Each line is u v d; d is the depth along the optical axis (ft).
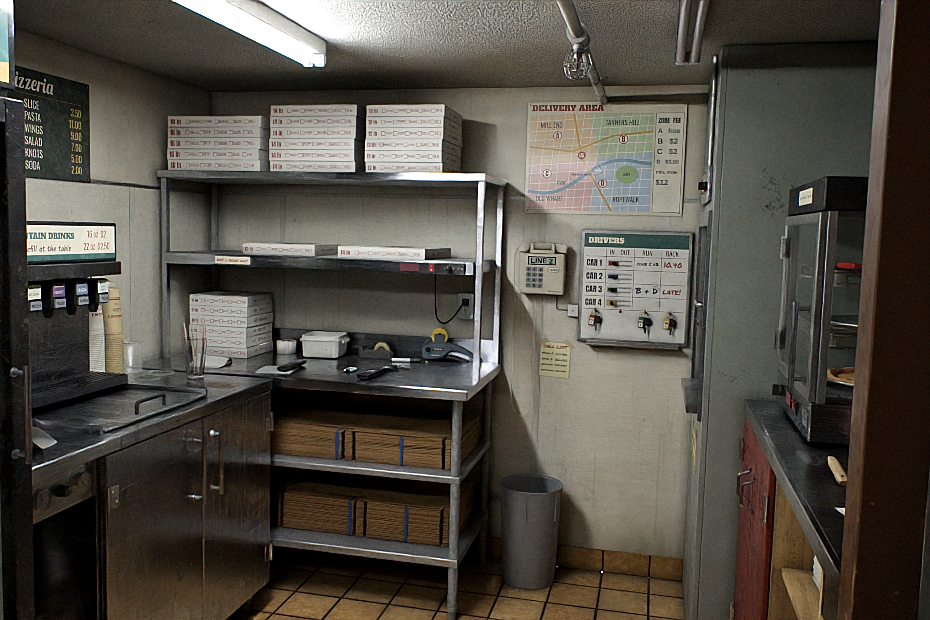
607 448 11.649
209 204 12.726
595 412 11.647
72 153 9.685
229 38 8.971
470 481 11.728
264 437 10.085
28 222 7.819
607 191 11.340
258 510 10.020
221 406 8.995
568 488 11.830
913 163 1.741
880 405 1.796
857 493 1.841
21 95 8.873
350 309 12.393
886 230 1.764
